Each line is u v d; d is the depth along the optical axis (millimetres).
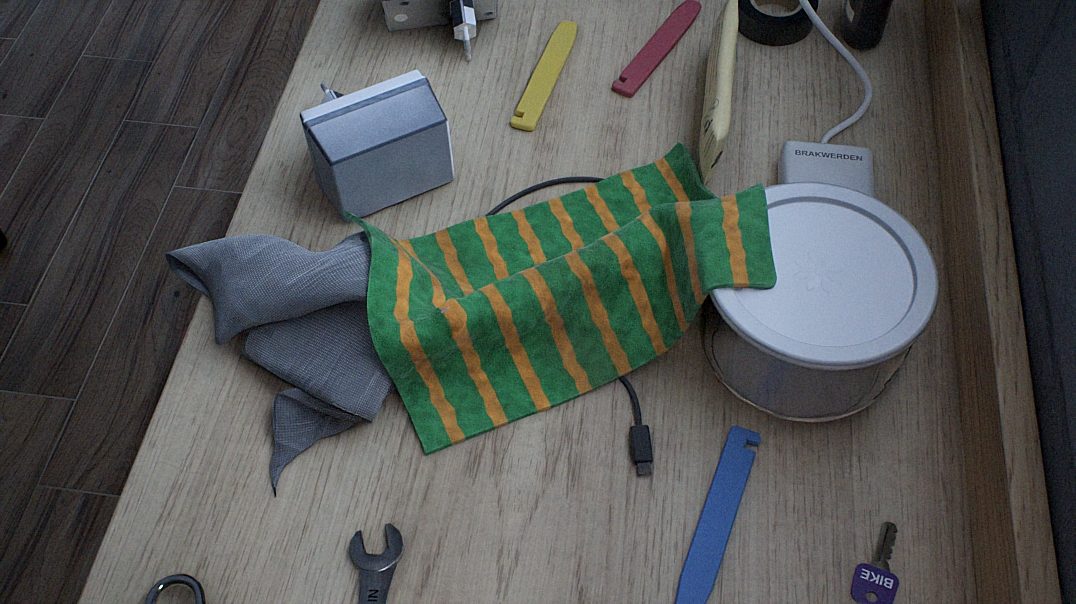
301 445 614
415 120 680
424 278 634
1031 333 579
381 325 595
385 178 694
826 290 580
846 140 747
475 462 610
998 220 626
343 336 622
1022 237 610
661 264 632
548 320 623
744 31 808
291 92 788
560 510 592
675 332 613
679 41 810
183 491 604
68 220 1903
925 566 569
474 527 587
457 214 717
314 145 679
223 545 585
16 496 1594
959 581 563
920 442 611
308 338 633
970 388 606
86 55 2155
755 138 750
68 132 2029
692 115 765
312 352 627
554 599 563
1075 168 543
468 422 621
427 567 575
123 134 2023
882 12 770
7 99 2085
